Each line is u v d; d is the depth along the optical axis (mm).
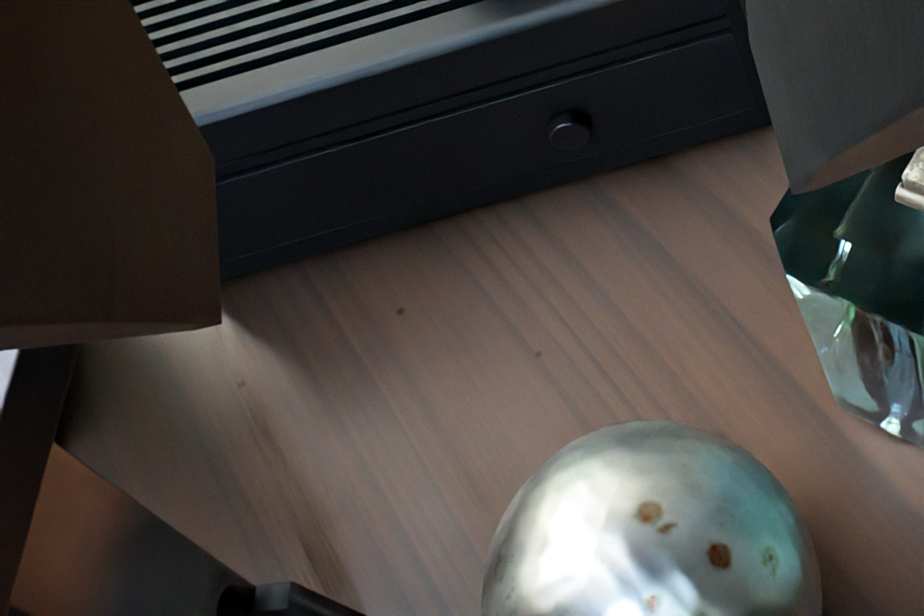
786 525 175
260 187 237
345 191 241
